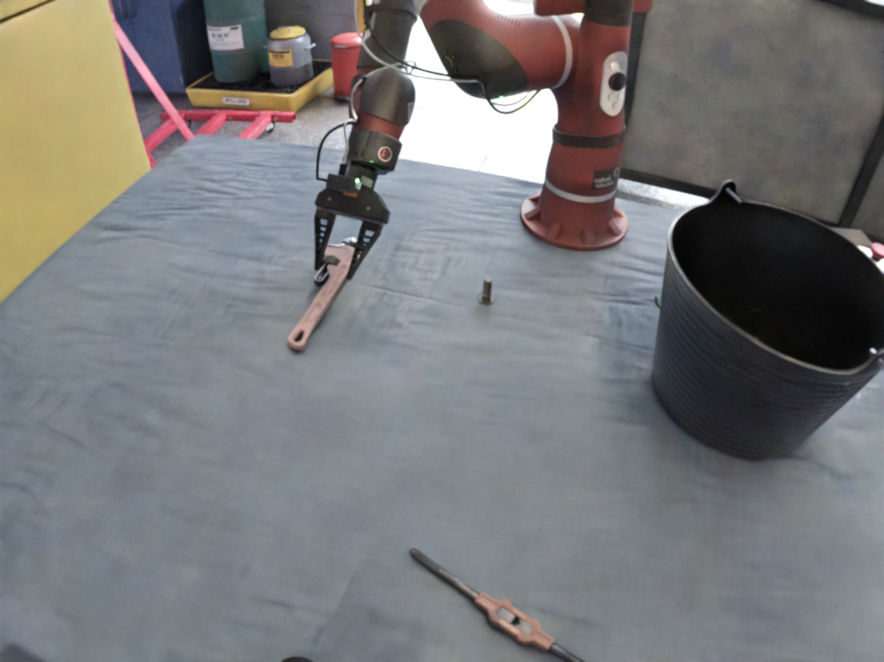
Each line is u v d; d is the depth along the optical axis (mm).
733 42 2049
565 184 1000
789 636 544
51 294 936
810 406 593
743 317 870
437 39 850
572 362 846
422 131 3054
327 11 3364
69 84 1201
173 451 716
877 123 2012
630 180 2620
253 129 2796
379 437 746
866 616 550
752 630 554
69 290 944
